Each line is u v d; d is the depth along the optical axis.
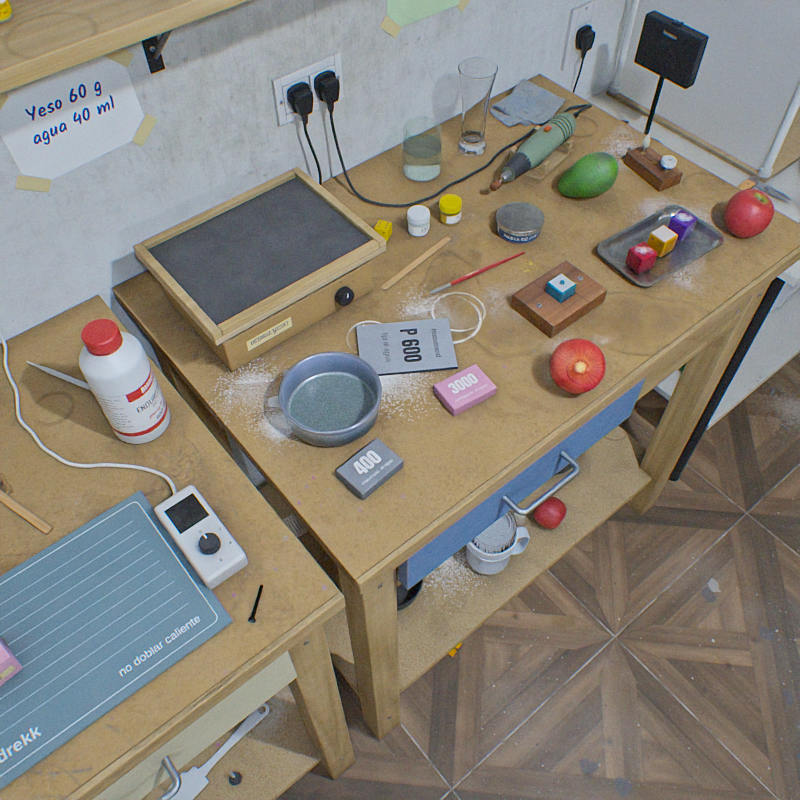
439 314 1.096
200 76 1.019
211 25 0.984
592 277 1.137
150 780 0.840
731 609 1.718
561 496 1.713
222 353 1.011
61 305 1.105
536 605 1.729
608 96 1.632
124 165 1.029
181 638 0.814
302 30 1.076
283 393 0.970
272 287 0.992
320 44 1.110
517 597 1.741
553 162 1.290
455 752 1.547
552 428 0.975
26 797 0.728
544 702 1.604
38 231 1.009
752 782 1.507
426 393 1.011
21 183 0.952
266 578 0.858
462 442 0.964
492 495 0.981
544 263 1.156
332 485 0.929
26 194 0.967
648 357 1.043
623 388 1.024
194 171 1.108
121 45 0.732
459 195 1.254
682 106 1.518
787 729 1.565
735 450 1.971
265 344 1.033
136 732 0.761
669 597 1.737
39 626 0.823
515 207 1.192
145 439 0.959
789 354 1.875
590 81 1.604
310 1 1.055
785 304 1.975
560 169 1.292
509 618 1.712
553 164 1.287
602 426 1.105
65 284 1.087
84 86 0.927
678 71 1.340
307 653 0.964
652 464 1.711
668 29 1.314
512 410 0.993
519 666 1.648
